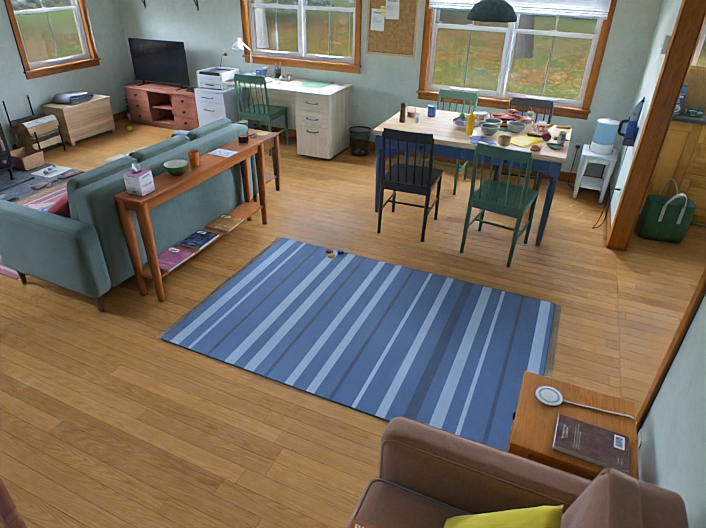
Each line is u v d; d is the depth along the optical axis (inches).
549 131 160.88
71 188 110.85
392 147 160.12
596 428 65.39
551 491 56.18
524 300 128.96
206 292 129.99
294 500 79.82
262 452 87.65
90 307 123.37
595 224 164.18
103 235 114.45
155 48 245.01
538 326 119.65
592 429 65.24
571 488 56.33
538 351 111.80
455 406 97.39
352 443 89.70
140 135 246.89
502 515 51.63
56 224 110.98
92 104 234.94
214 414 94.86
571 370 106.94
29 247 117.66
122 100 267.69
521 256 149.14
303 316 121.52
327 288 132.19
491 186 149.50
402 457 62.41
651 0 163.50
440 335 116.16
